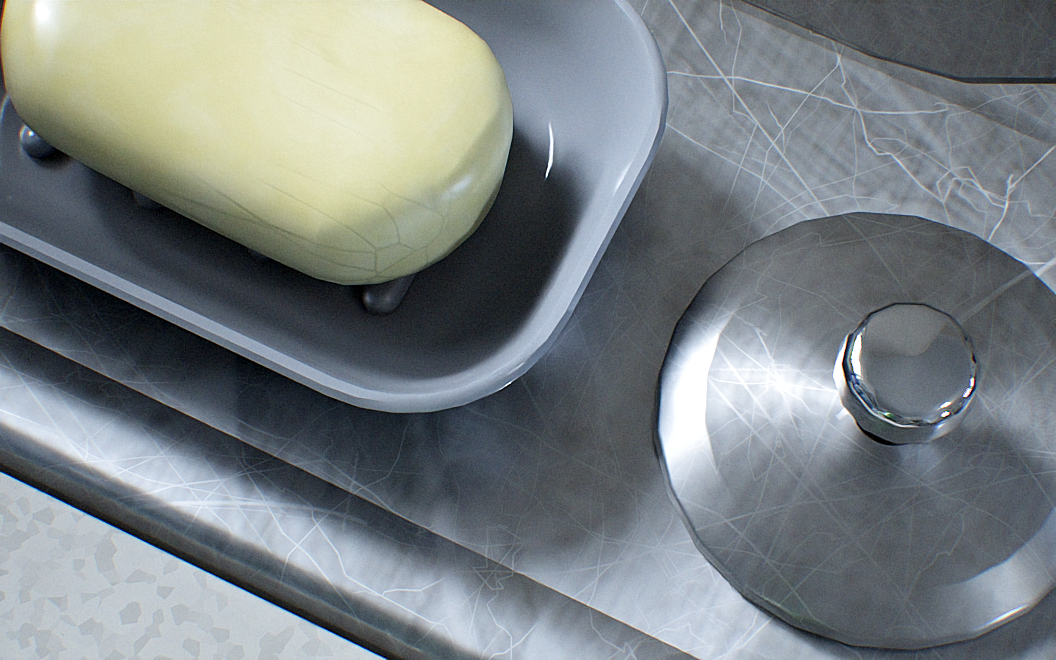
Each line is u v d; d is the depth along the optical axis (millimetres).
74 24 350
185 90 347
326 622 358
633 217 380
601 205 358
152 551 354
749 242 379
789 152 386
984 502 355
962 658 354
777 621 355
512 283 367
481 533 358
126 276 350
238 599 351
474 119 353
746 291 368
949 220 382
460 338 363
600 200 360
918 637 350
